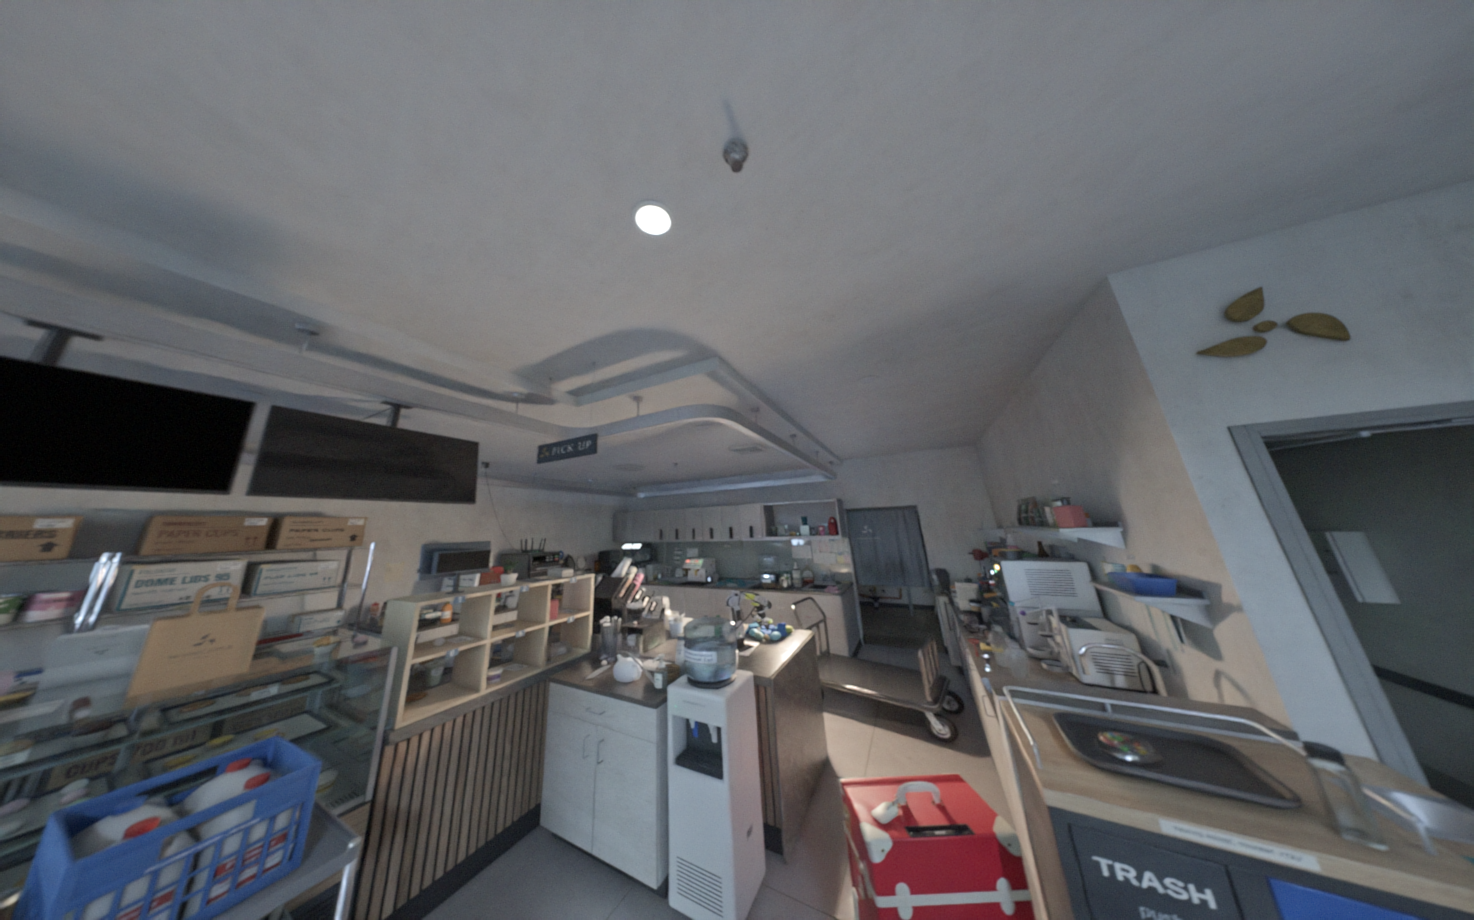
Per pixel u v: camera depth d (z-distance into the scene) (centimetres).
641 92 74.6
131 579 221.6
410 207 98.7
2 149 81.1
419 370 178.6
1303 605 99.7
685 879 141.4
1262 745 95.2
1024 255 124.6
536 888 153.1
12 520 195.6
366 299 135.7
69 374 132.7
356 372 146.7
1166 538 131.6
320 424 187.9
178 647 114.1
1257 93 78.5
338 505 336.9
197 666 116.1
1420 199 104.9
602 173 91.1
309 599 311.3
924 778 124.8
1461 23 68.2
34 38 63.7
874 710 289.1
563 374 205.4
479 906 146.5
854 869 114.7
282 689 148.7
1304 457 202.9
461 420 257.4
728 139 84.2
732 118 79.9
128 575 221.0
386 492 202.8
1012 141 86.8
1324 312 109.0
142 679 108.1
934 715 249.2
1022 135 85.5
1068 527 170.2
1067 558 209.5
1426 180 101.0
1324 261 111.2
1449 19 67.6
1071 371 176.3
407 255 115.3
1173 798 78.6
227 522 255.0
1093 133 85.6
